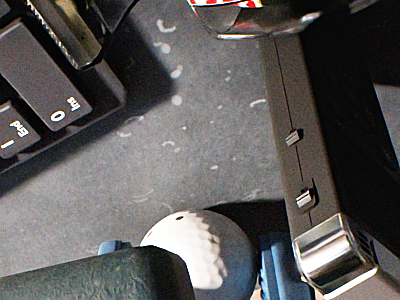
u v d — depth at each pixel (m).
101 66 0.211
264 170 0.250
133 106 0.230
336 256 0.140
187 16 0.206
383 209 0.164
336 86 0.177
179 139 0.240
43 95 0.214
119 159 0.247
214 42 0.212
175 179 0.254
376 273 0.140
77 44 0.160
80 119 0.225
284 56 0.178
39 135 0.225
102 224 0.273
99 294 0.077
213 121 0.234
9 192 0.260
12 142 0.226
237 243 0.244
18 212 0.268
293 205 0.152
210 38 0.211
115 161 0.248
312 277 0.143
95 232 0.276
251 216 0.268
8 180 0.256
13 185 0.258
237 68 0.219
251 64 0.217
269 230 0.274
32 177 0.254
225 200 0.262
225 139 0.240
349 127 0.170
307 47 0.176
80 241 0.280
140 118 0.234
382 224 0.159
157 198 0.262
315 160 0.153
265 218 0.269
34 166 0.250
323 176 0.149
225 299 0.242
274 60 0.180
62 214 0.269
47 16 0.155
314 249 0.142
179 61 0.217
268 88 0.177
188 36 0.210
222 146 0.242
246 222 0.271
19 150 0.229
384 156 0.178
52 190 0.259
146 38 0.211
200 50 0.214
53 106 0.217
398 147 0.242
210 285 0.239
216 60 0.217
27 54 0.203
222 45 0.213
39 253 0.286
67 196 0.261
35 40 0.200
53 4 0.153
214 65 0.218
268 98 0.176
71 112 0.218
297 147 0.159
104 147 0.243
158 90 0.225
